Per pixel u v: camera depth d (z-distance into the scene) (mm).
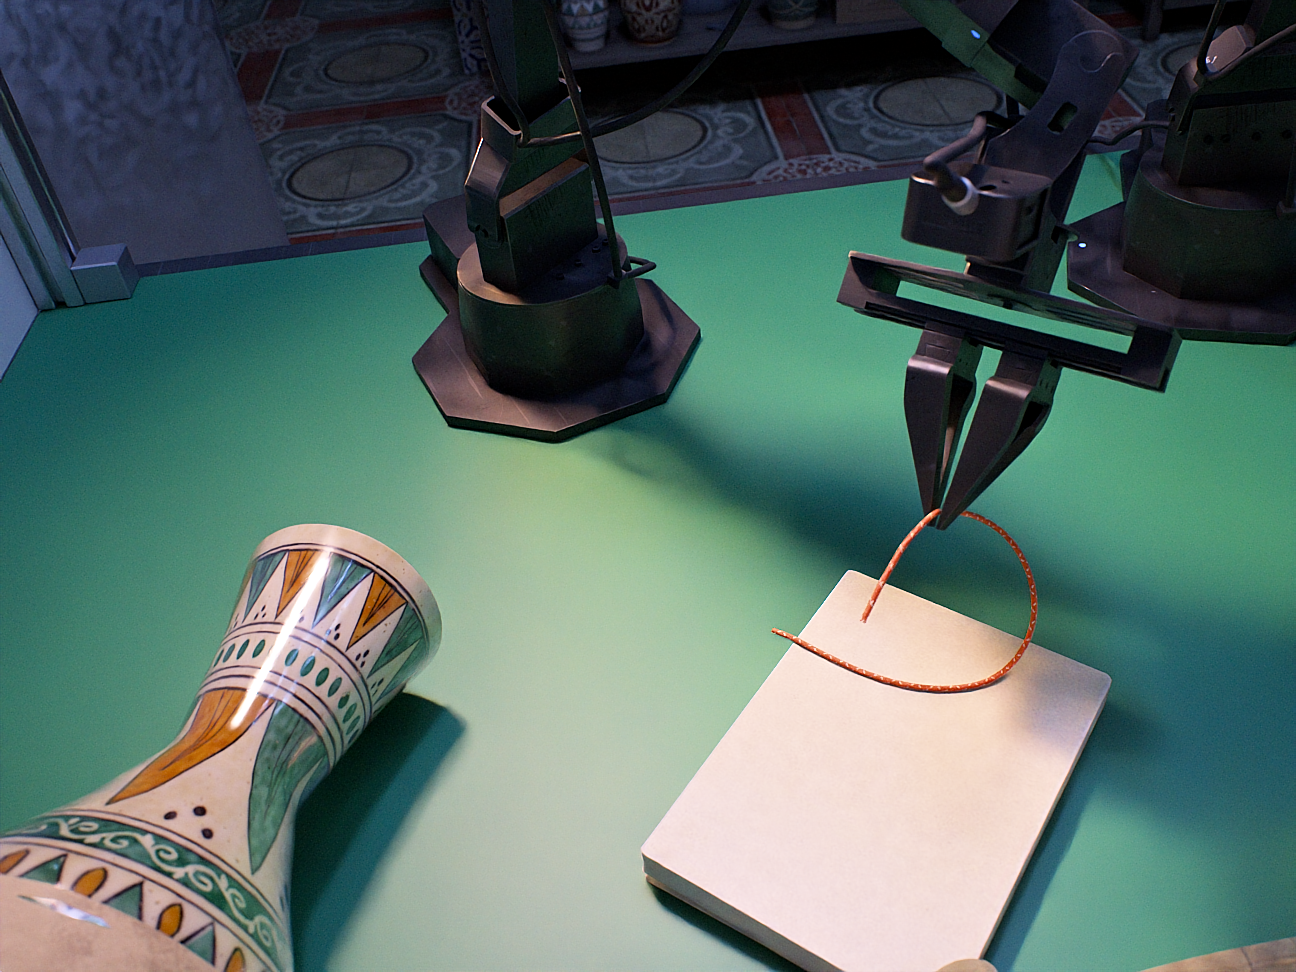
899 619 637
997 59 531
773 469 776
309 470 820
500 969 530
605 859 567
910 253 969
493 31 724
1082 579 678
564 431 816
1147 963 506
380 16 3879
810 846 539
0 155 935
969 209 444
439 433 839
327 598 573
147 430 874
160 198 1686
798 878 527
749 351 882
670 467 787
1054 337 520
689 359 881
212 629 710
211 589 736
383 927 550
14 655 708
